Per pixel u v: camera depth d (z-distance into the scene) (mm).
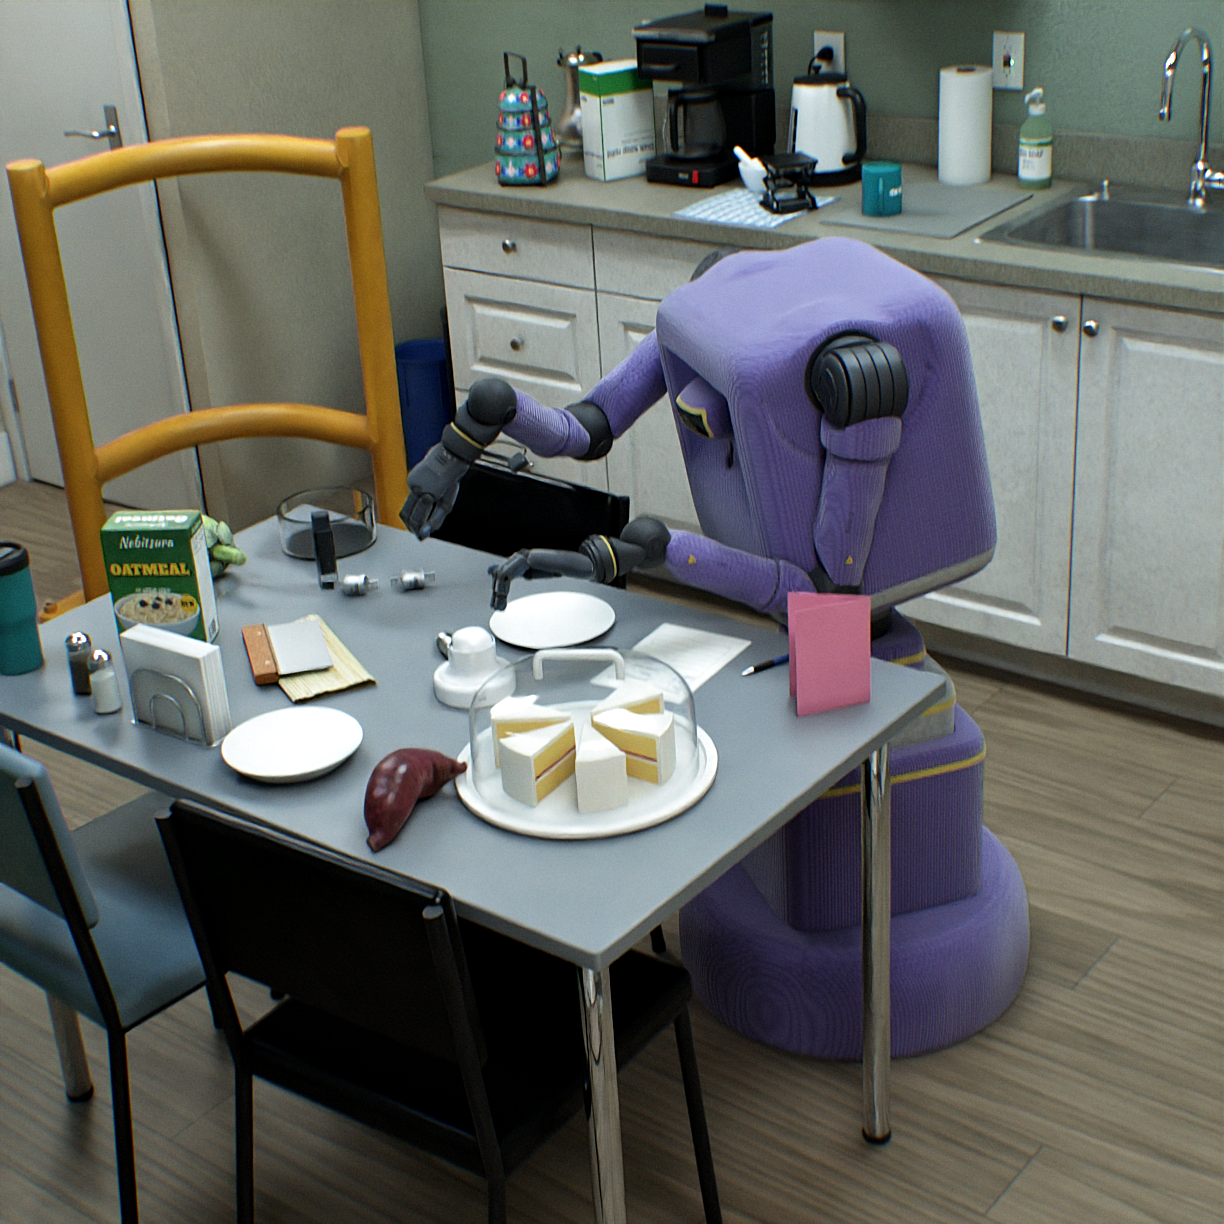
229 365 5053
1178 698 4036
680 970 2564
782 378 2699
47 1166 3020
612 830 2341
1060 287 3726
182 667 2588
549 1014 2494
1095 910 3453
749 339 2736
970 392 2791
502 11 5128
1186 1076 3046
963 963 3108
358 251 4518
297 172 4544
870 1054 2888
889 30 4466
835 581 2793
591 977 2249
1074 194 4191
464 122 5347
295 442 5293
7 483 5652
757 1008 3148
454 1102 2353
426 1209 2885
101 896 2801
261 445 5199
